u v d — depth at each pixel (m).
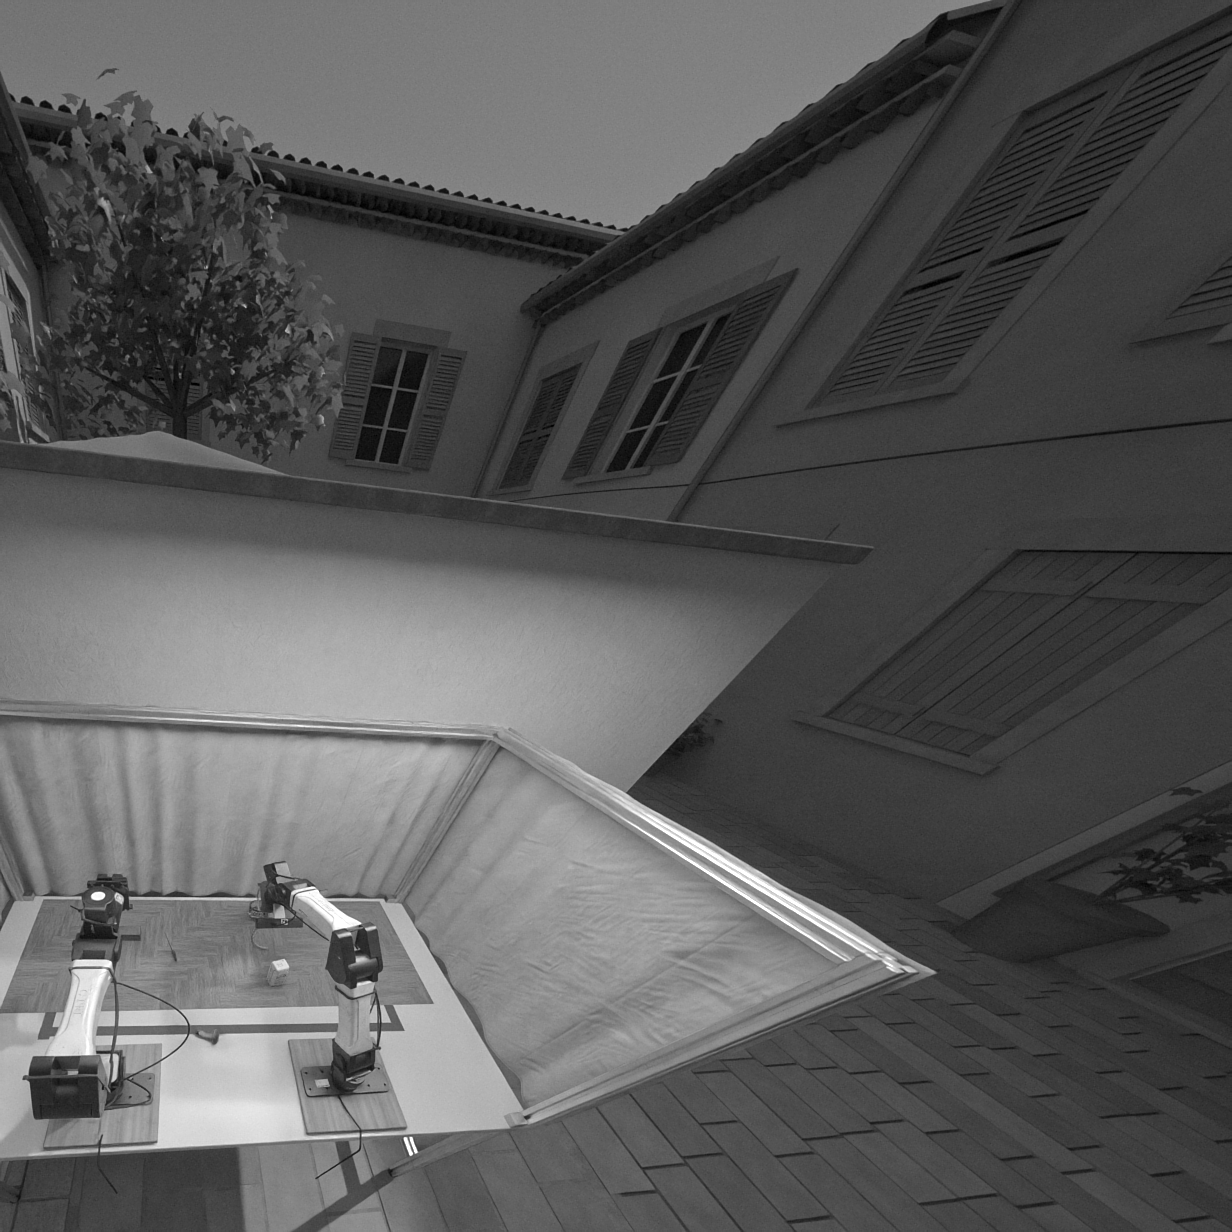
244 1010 1.121
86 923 0.734
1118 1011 2.419
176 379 4.669
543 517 0.824
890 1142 1.724
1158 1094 2.004
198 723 0.968
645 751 1.282
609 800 0.761
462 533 0.847
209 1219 1.355
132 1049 0.997
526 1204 1.453
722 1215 1.473
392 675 1.046
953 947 2.769
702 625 1.020
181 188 3.499
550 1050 0.936
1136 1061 2.145
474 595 0.931
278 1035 1.071
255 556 0.846
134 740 1.035
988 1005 2.379
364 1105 0.937
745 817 4.136
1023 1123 1.837
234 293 3.813
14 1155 0.823
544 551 0.882
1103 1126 1.850
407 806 1.256
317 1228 1.360
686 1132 1.689
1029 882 2.631
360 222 5.762
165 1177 1.435
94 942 0.734
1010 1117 1.854
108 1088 0.631
